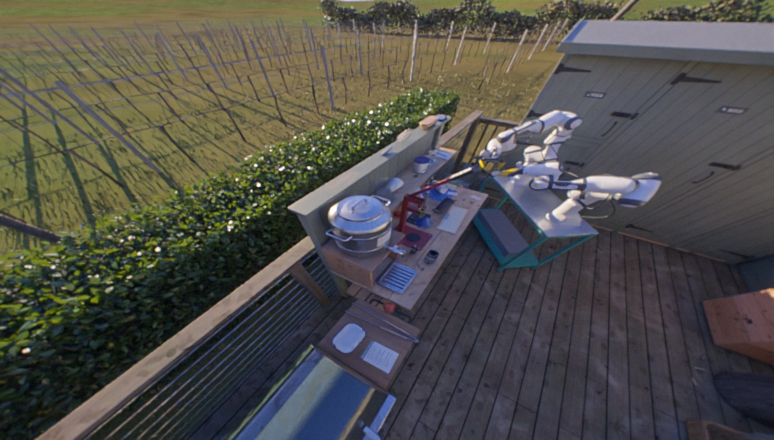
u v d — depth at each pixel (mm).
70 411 1146
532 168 1339
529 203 1831
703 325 1859
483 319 1893
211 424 1417
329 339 1095
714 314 1857
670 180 1974
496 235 2290
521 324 1864
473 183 3341
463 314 1924
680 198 2043
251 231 1591
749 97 1443
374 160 1078
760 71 1352
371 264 992
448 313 1930
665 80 1551
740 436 1302
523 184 2010
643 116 1740
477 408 1474
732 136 1606
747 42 1326
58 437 659
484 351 1718
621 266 2279
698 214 2074
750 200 1829
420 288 1245
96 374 1192
